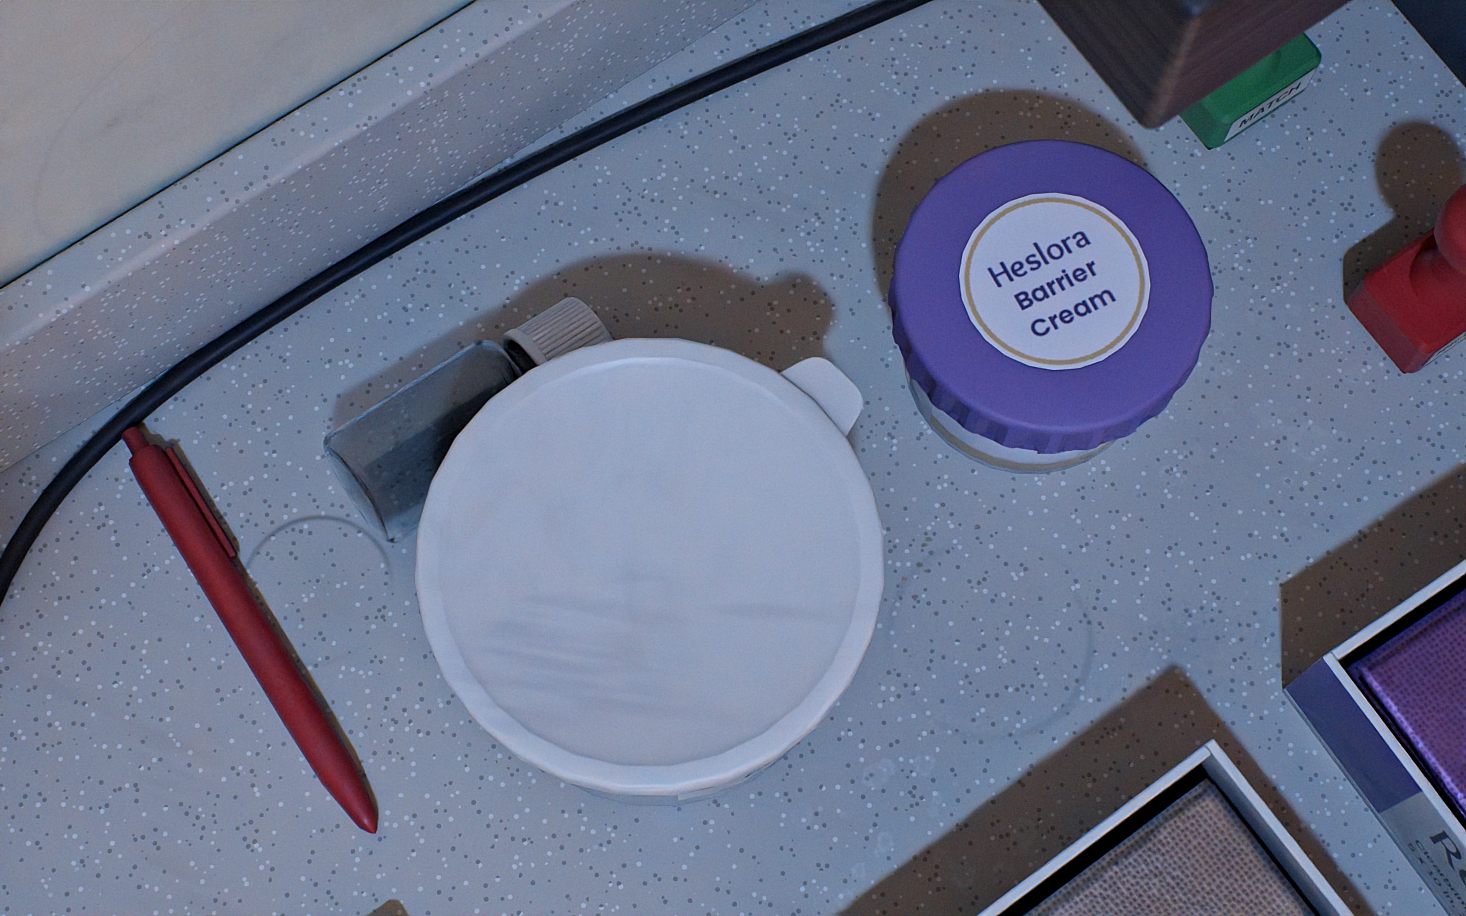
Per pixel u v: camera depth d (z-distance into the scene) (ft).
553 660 1.808
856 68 2.250
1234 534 2.101
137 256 1.942
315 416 2.139
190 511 2.075
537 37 2.038
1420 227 2.196
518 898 2.000
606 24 2.101
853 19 2.245
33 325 1.925
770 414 1.871
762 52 2.236
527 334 2.062
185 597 2.085
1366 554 2.094
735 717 1.793
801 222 2.199
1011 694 2.055
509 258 2.188
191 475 2.121
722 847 2.013
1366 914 1.993
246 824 2.020
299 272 2.144
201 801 2.027
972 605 2.081
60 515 2.109
